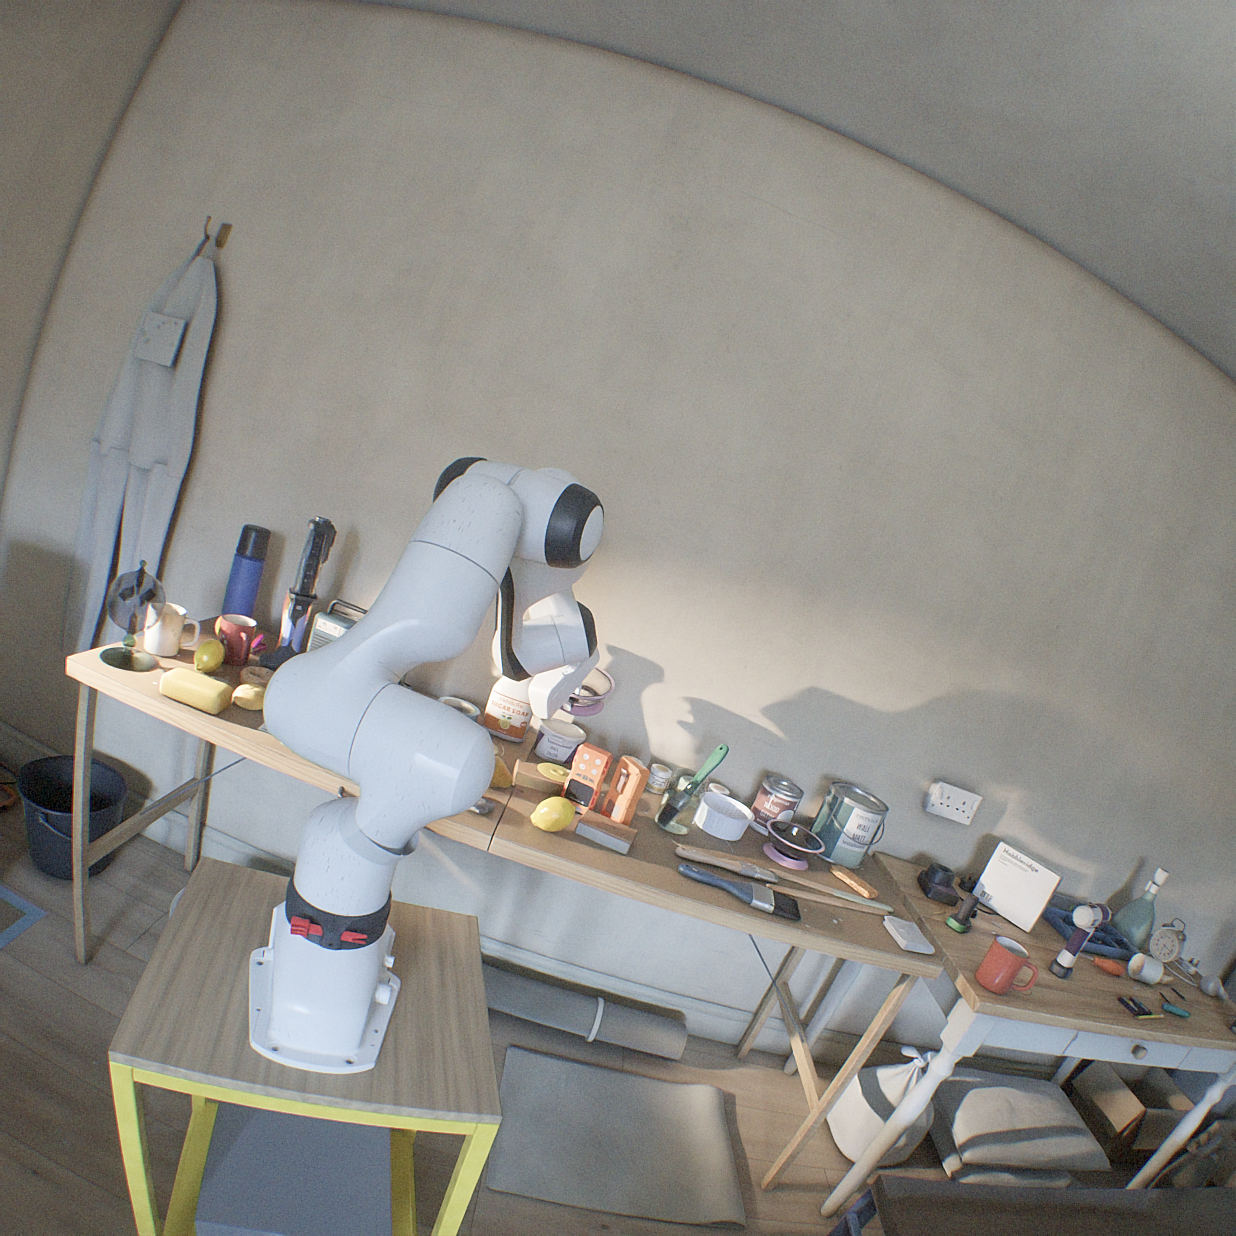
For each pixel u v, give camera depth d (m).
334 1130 0.911
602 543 1.556
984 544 1.599
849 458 1.534
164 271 1.303
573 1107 1.451
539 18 1.158
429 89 1.245
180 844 1.666
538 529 0.757
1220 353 1.421
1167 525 1.606
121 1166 0.812
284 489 1.476
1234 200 0.894
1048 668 1.688
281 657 1.334
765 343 1.460
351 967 0.642
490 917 1.777
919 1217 0.923
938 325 1.461
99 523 1.371
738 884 1.216
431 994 0.773
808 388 1.490
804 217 1.384
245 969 0.667
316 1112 0.566
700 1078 1.713
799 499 1.553
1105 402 1.518
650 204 1.363
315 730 0.599
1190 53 0.642
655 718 1.663
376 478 1.487
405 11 1.172
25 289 1.172
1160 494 1.584
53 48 0.839
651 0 1.024
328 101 1.228
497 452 1.491
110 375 1.357
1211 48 0.609
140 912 1.393
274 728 0.611
